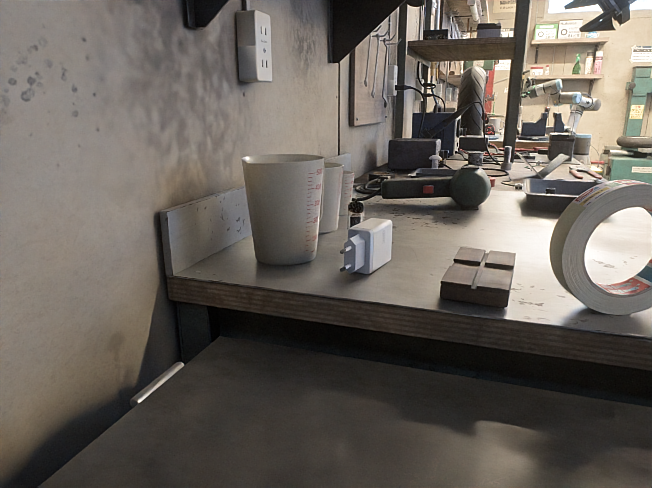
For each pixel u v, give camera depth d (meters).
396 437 0.325
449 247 0.609
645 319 0.401
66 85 0.378
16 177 0.345
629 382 0.436
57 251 0.385
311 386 0.385
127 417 0.346
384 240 0.527
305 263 0.548
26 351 0.366
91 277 0.422
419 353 0.498
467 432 0.329
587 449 0.311
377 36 1.152
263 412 0.352
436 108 1.626
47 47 0.359
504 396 0.370
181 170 0.531
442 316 0.422
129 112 0.447
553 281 0.489
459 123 1.610
